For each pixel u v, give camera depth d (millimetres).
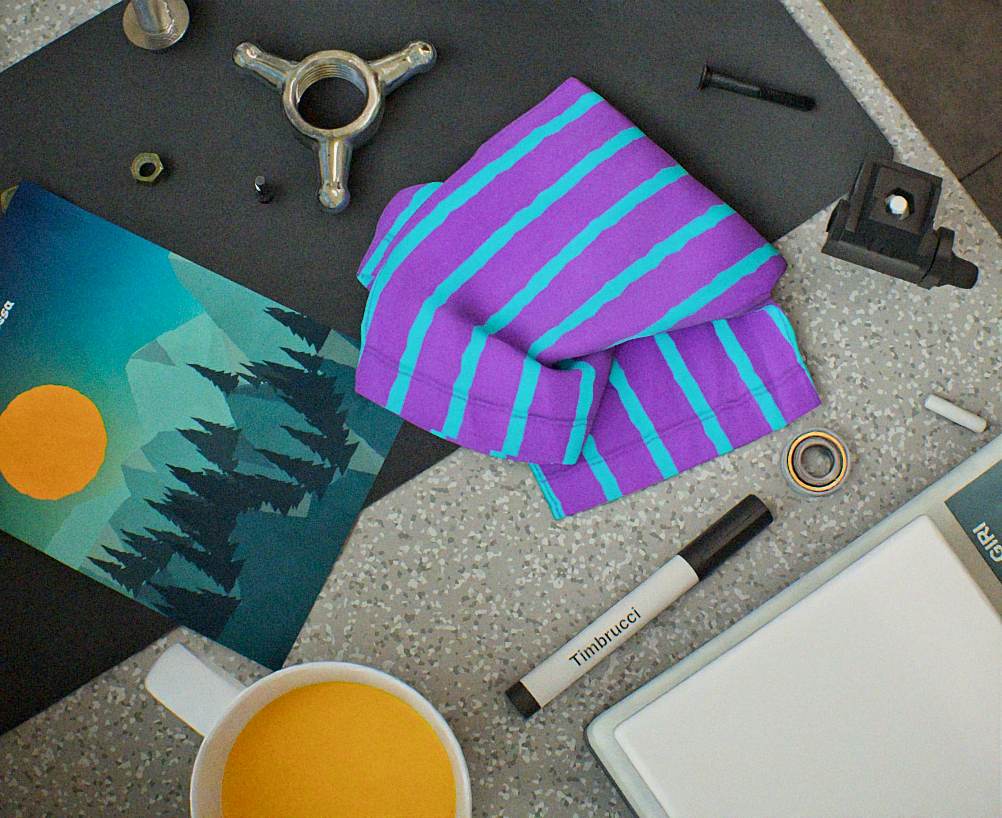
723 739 587
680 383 729
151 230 744
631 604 687
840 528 714
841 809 579
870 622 602
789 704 592
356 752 613
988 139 1761
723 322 739
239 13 779
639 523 712
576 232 727
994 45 1798
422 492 714
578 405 705
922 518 616
